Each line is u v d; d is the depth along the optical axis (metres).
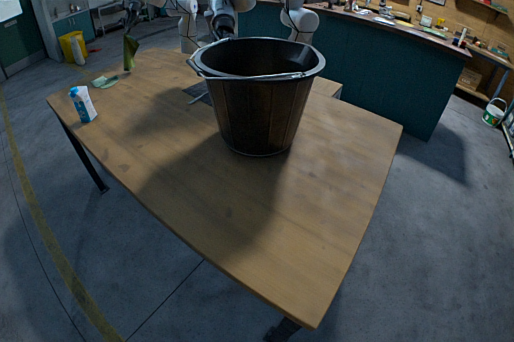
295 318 0.392
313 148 0.725
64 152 1.822
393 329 0.956
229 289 1.130
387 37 1.750
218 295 1.104
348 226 0.532
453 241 1.299
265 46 0.698
